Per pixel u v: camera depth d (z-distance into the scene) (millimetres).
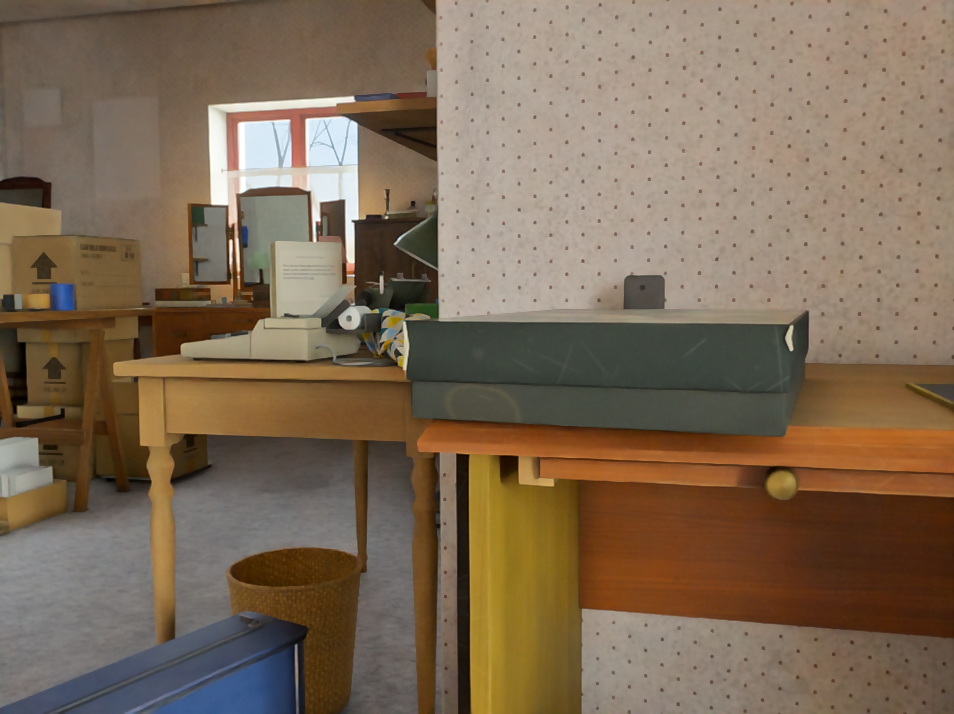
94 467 3968
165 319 5263
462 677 822
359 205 5484
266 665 1222
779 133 1259
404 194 5409
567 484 1189
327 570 1897
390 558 2773
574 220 1336
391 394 1515
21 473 3209
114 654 2050
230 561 2751
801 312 918
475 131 1363
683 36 1281
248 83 5606
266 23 5551
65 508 3376
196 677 1133
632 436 714
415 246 2348
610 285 1329
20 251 3361
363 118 1594
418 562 1520
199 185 5734
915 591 1199
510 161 1353
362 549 2628
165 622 1656
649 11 1290
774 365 629
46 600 2412
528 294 1360
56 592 2476
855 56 1229
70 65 5902
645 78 1298
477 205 1370
